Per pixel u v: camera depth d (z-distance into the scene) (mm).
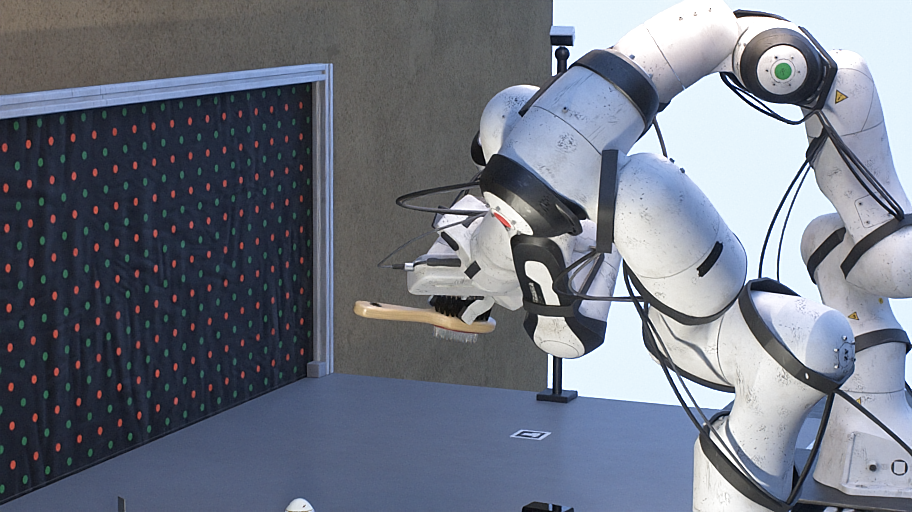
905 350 2898
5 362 2937
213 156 3466
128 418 3263
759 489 2202
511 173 2052
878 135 2811
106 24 3414
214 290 3499
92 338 3148
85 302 3123
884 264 2793
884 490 2854
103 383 3186
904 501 2829
